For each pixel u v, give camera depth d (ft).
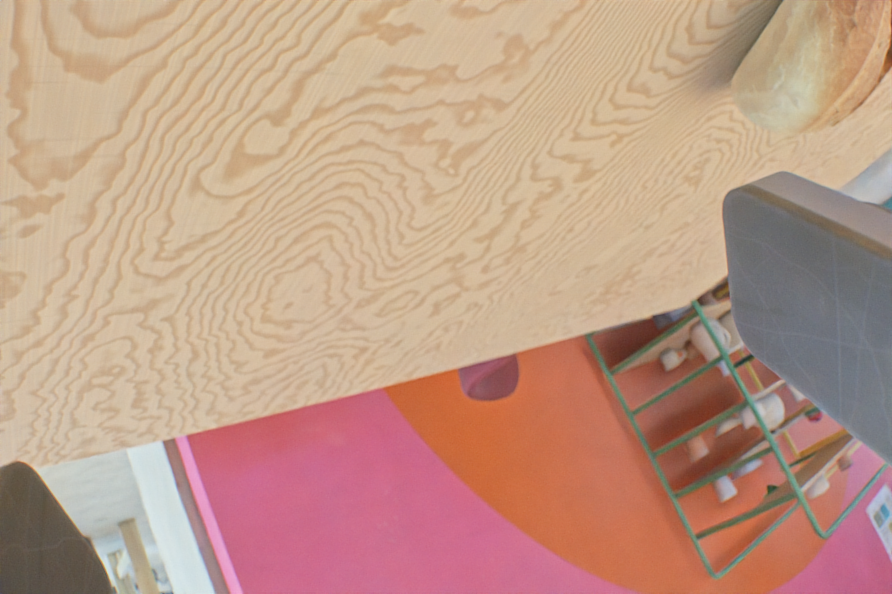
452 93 1.154
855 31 1.142
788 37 1.232
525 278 2.195
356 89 1.033
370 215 1.400
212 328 1.516
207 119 0.936
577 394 9.691
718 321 9.838
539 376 9.482
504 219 1.718
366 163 1.227
